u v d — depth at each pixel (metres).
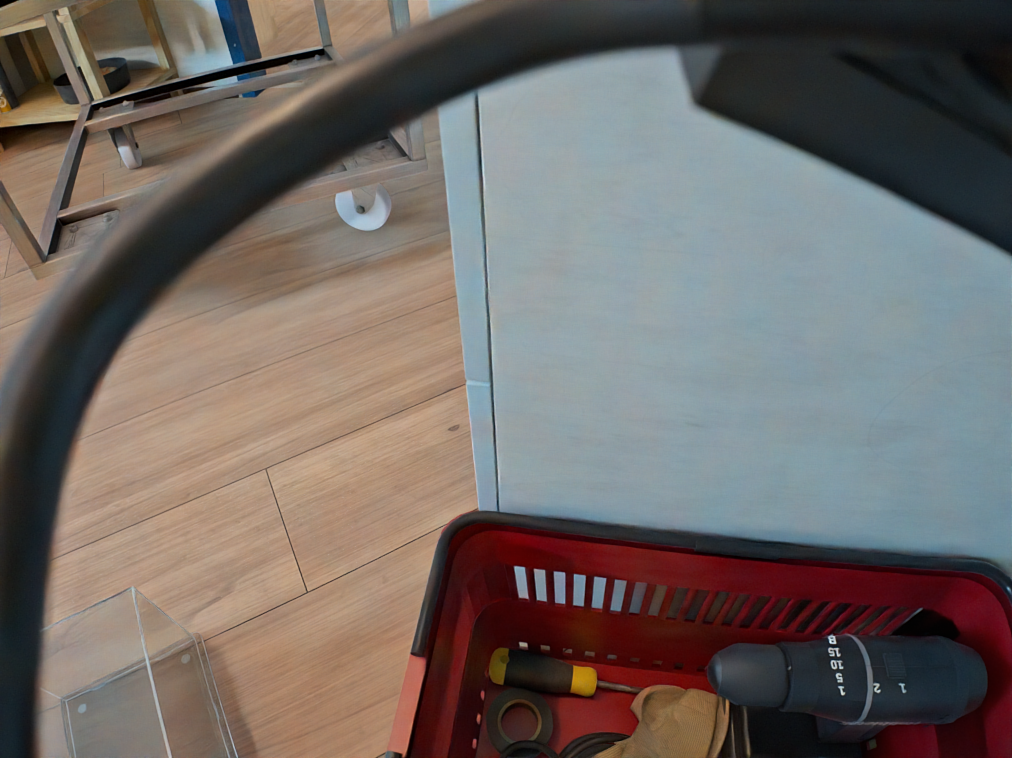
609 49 0.055
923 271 0.244
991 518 0.368
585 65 0.209
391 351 0.888
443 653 0.398
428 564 0.647
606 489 0.413
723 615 0.464
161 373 0.874
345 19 2.259
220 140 0.056
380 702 0.548
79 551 0.665
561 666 0.538
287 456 0.757
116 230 0.054
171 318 0.966
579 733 0.520
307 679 0.564
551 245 0.270
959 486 0.349
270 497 0.714
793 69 0.061
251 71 1.423
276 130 0.055
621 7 0.051
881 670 0.342
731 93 0.064
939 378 0.287
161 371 0.877
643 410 0.344
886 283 0.253
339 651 0.583
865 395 0.305
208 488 0.726
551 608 0.500
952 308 0.255
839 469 0.355
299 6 2.489
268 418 0.804
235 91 1.307
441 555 0.410
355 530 0.679
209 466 0.750
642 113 0.218
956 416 0.305
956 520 0.376
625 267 0.272
